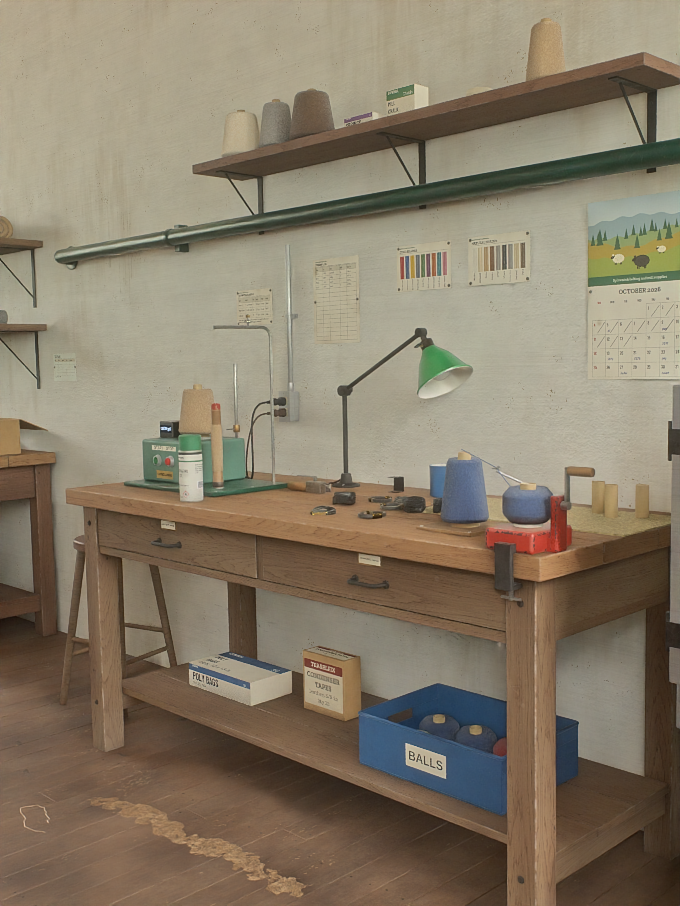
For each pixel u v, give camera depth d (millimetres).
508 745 2140
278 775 3110
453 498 2312
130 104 4113
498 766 2349
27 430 4939
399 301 3168
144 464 3349
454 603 2223
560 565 2049
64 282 4586
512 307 2869
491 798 2371
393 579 2347
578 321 2721
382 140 3028
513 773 2136
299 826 2765
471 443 3010
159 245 3900
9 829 2778
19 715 3692
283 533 2541
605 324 2660
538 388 2828
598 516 2478
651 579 2422
